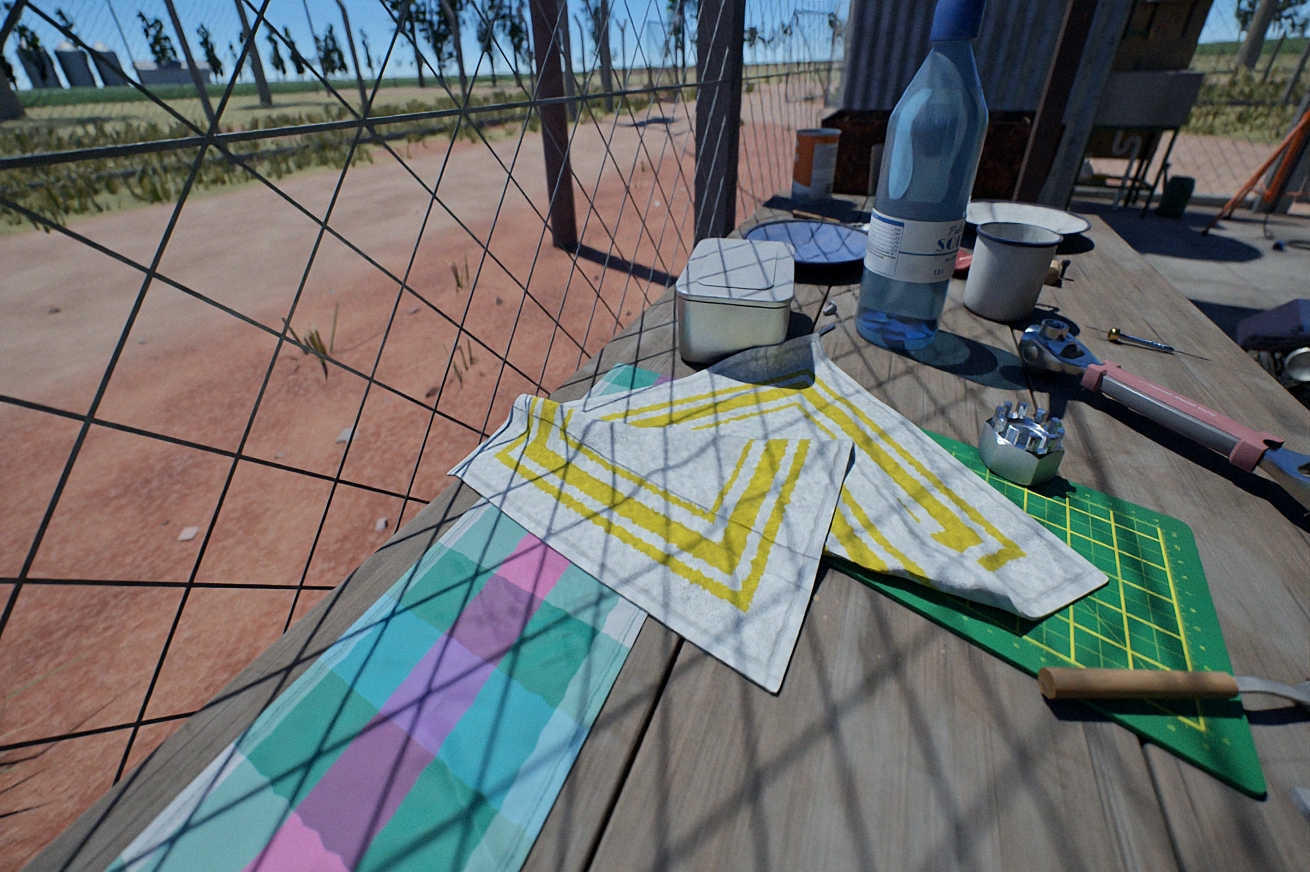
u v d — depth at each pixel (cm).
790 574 29.7
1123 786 21.0
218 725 24.0
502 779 21.7
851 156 185.6
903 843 19.7
